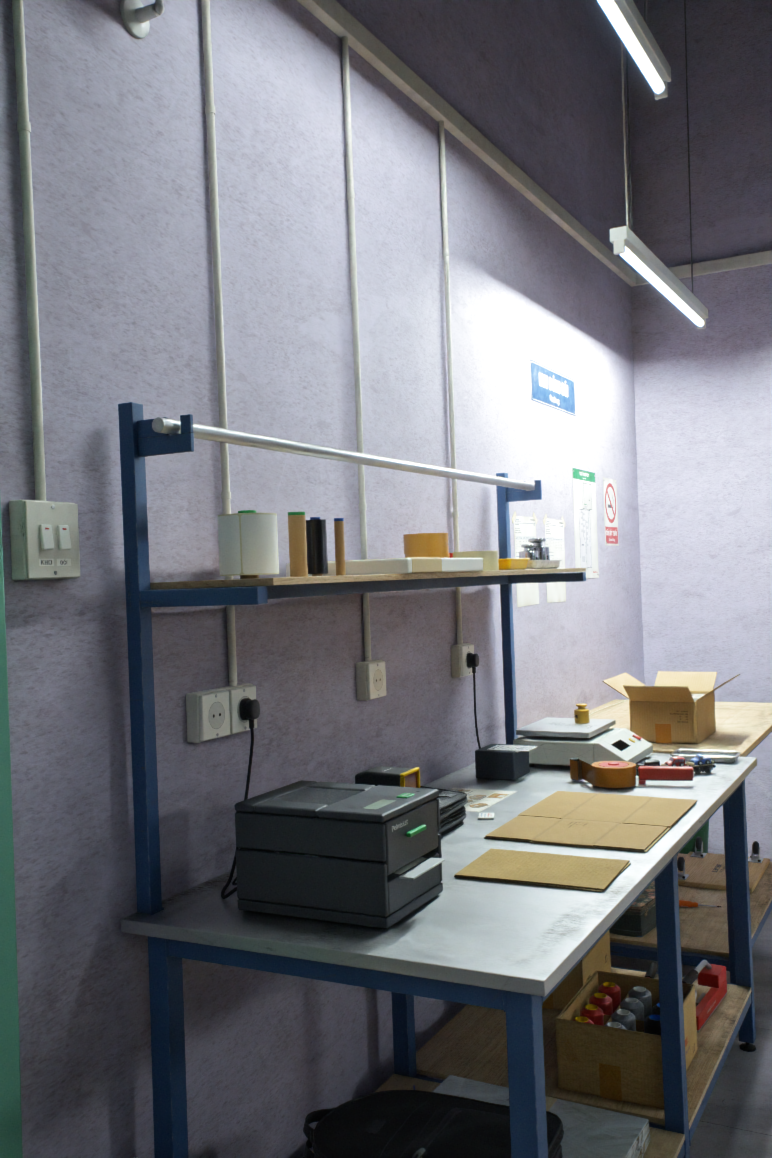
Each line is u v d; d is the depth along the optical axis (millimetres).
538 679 3674
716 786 2663
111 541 1817
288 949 1630
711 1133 2585
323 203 2481
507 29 3586
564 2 4145
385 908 1661
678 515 4852
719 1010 2846
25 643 1643
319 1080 2352
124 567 1844
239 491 2151
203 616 2034
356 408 2573
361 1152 1799
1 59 1642
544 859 2019
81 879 1734
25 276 1667
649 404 4901
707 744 3288
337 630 2478
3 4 1650
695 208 4791
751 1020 2998
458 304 3159
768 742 4698
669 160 4839
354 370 2574
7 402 1627
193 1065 1972
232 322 2148
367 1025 2548
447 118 3051
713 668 4797
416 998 2779
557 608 3876
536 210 3797
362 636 2583
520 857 2038
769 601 4683
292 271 2353
